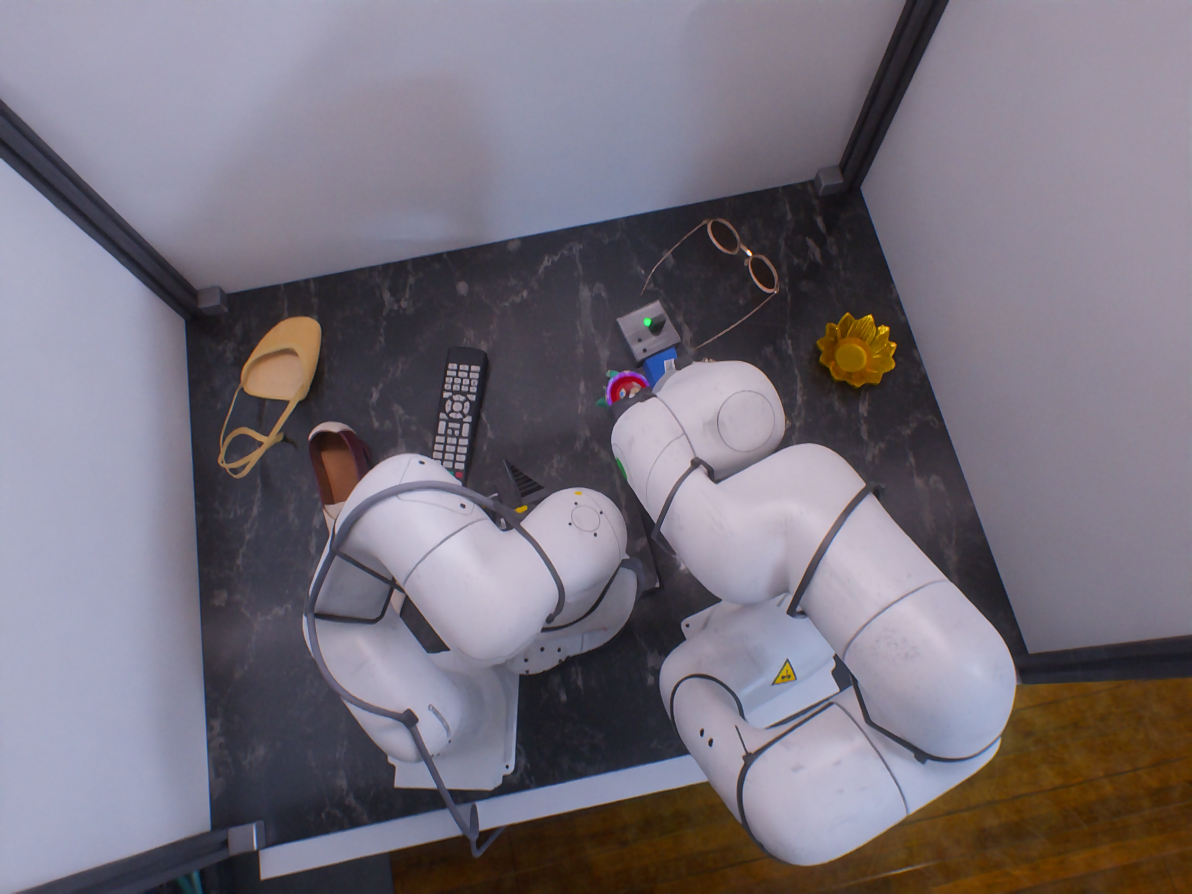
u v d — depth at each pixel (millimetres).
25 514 720
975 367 938
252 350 1104
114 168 870
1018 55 753
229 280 1102
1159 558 703
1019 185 790
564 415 1061
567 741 938
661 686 696
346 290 1127
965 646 435
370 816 921
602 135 976
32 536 724
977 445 970
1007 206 816
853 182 1141
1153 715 1646
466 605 548
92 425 850
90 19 704
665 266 1123
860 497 499
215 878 1539
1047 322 789
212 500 1040
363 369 1090
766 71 930
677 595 985
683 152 1039
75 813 708
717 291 1108
